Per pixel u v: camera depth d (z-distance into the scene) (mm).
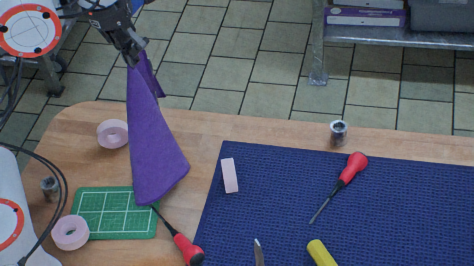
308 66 2923
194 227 1358
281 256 1291
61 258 1338
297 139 1492
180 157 1367
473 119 2635
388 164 1418
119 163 1491
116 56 3082
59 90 2941
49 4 872
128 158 1499
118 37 1112
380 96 2763
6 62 2868
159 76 2965
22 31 865
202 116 1566
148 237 1348
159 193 1350
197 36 3127
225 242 1324
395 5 2749
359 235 1308
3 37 861
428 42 2618
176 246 1332
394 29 2688
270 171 1433
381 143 1463
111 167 1485
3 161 1262
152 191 1343
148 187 1337
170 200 1410
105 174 1473
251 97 2826
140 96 1237
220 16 3211
